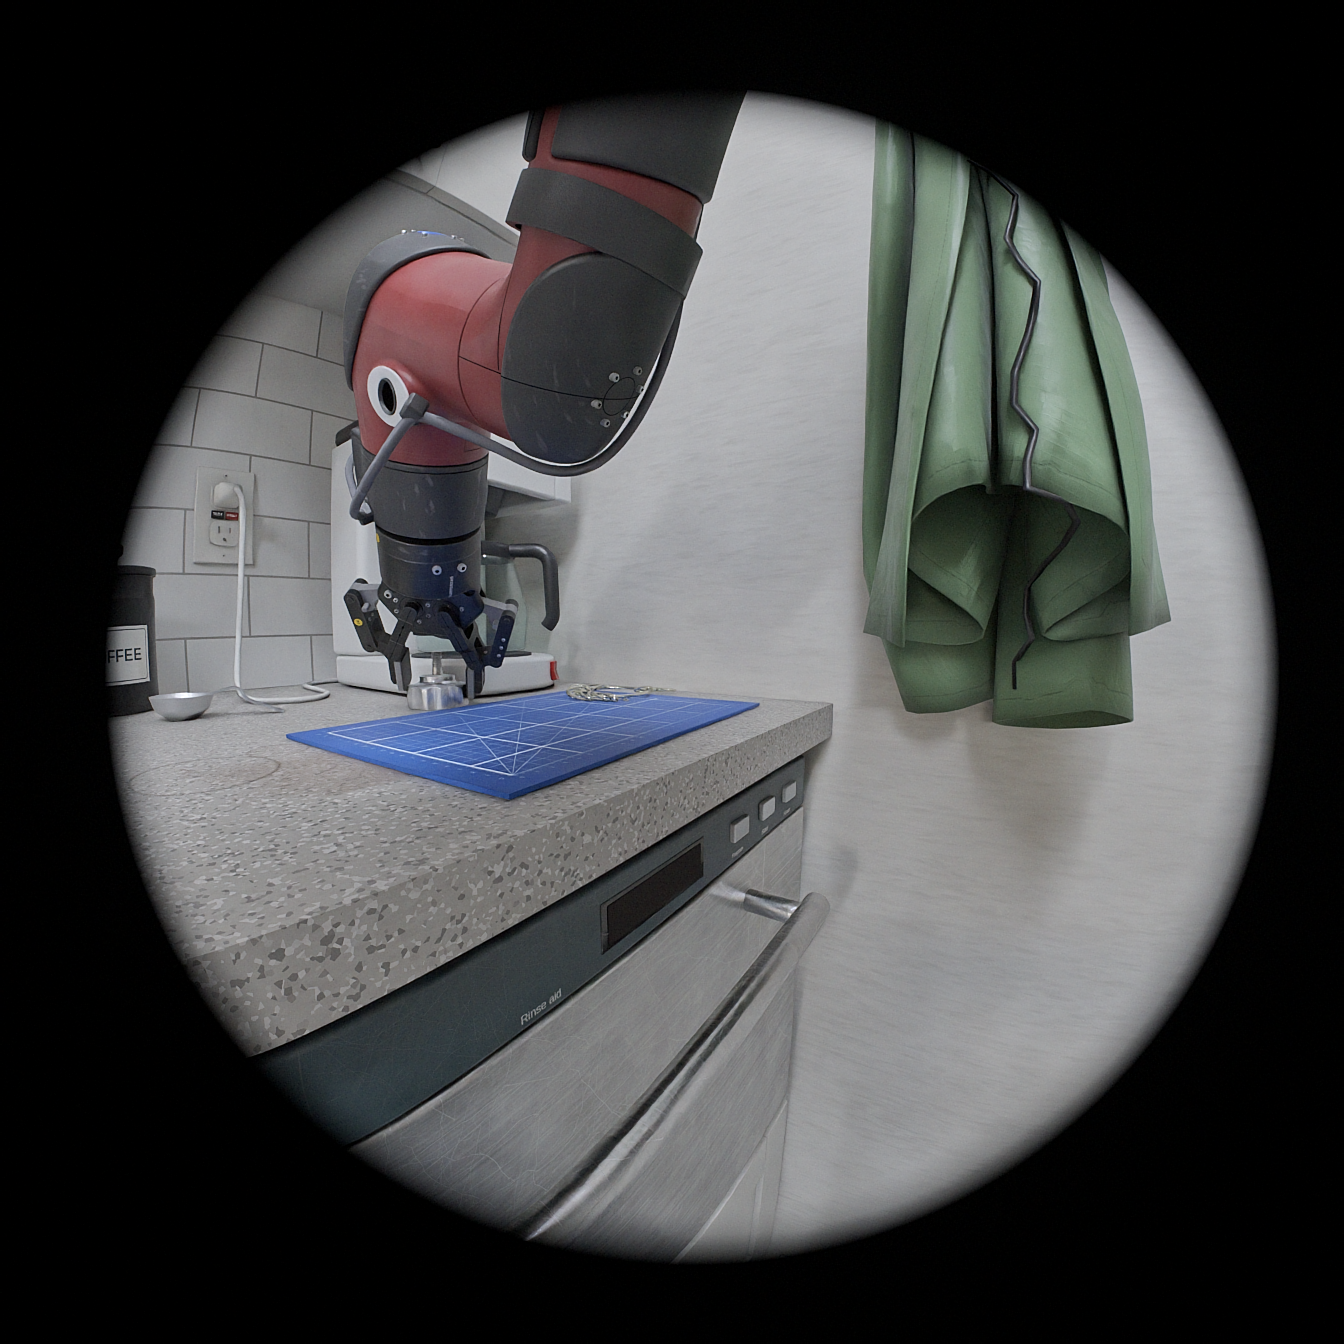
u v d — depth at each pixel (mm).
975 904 442
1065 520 301
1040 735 407
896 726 471
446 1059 170
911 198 307
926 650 392
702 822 325
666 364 247
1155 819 363
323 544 636
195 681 516
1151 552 255
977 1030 444
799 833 490
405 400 248
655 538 598
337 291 553
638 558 614
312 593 629
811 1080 542
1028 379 257
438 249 231
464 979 177
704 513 561
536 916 211
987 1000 439
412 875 143
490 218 469
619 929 254
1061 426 248
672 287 199
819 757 513
